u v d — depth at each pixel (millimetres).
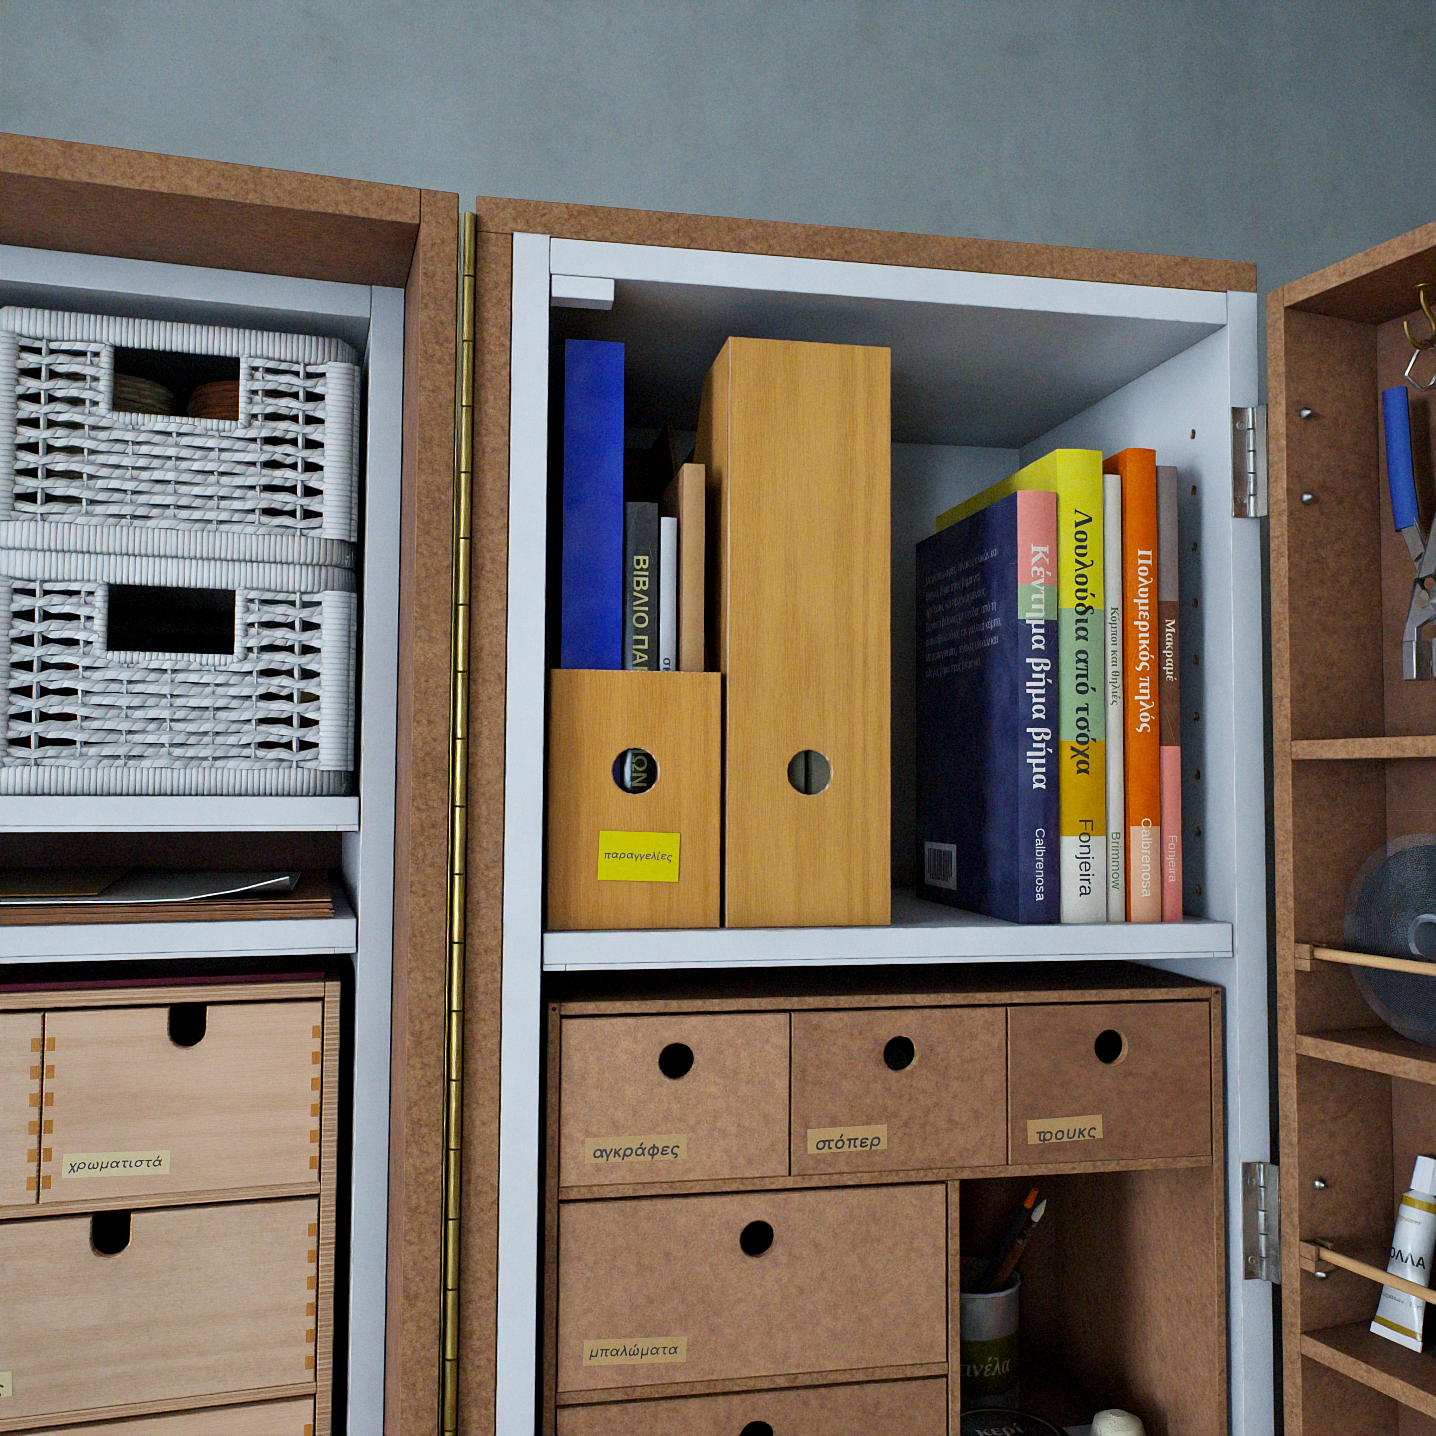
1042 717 716
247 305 715
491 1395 635
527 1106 645
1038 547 720
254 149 1096
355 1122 711
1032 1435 738
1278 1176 705
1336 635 723
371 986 716
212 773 708
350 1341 705
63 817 678
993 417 924
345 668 731
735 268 685
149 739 701
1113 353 786
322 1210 717
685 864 677
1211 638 747
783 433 698
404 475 719
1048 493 724
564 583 683
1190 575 770
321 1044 722
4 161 601
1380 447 741
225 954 698
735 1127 672
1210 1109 721
